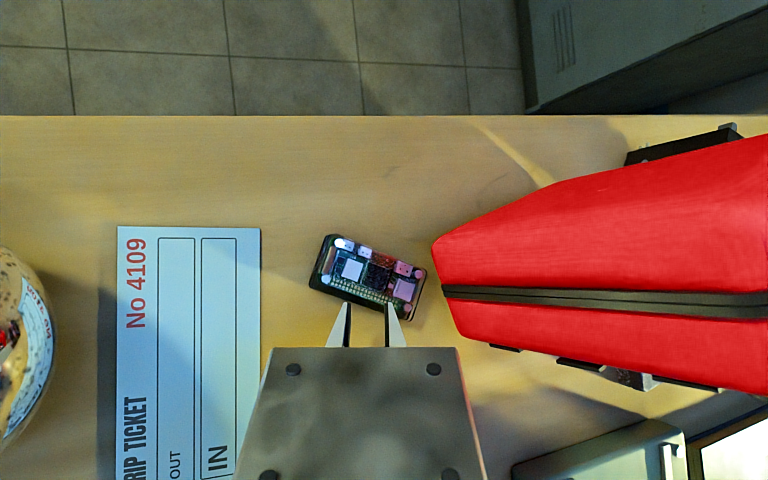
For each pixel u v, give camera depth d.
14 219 0.231
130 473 0.245
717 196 0.151
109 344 0.245
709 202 0.151
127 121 0.251
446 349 0.195
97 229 0.245
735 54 0.937
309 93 1.057
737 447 0.404
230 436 0.264
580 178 0.305
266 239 0.277
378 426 0.160
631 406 0.383
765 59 0.994
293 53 1.045
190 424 0.257
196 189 0.263
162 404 0.252
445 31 1.194
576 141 0.369
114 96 0.911
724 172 0.174
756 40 0.866
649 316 0.175
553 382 0.354
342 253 0.290
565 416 0.357
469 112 1.215
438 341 0.318
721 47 0.884
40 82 0.866
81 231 0.242
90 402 0.241
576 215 0.202
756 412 0.439
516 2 1.273
